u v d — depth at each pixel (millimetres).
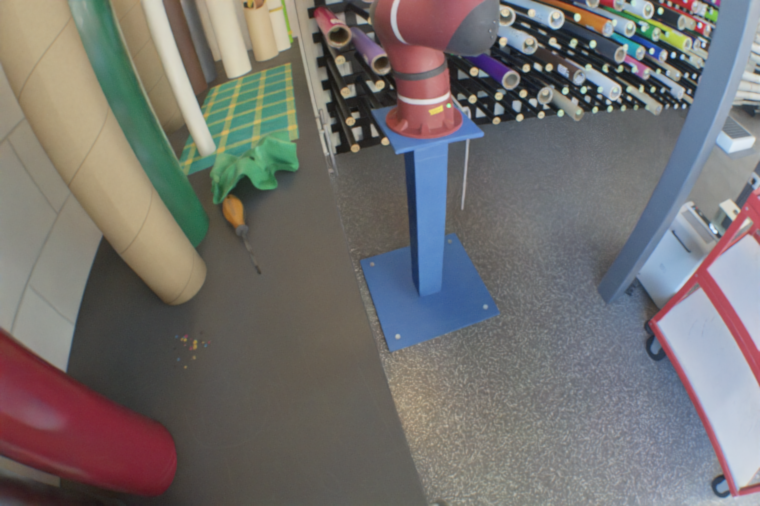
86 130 206
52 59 143
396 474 261
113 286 423
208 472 258
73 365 329
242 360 343
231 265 433
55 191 373
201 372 333
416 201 1045
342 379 326
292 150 521
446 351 1322
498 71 1443
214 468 262
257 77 919
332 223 468
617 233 1637
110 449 177
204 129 595
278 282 409
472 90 2138
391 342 1353
